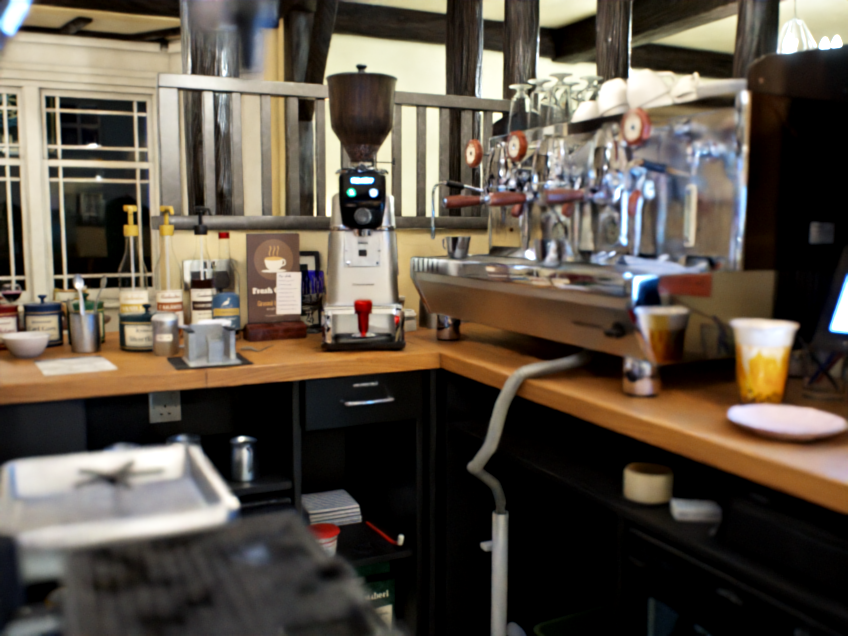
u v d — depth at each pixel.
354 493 2.443
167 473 1.041
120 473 0.945
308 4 4.845
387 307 2.033
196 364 1.713
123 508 0.936
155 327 1.874
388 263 2.041
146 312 1.966
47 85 5.276
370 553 2.027
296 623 0.587
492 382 1.726
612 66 2.238
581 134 1.843
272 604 0.621
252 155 5.384
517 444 1.779
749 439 1.152
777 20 1.788
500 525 2.000
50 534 0.746
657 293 1.362
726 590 1.168
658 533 1.296
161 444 2.202
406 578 2.104
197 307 2.171
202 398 2.285
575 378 1.615
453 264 1.924
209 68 3.123
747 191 1.430
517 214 1.918
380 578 2.133
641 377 1.424
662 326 1.375
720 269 1.462
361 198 1.934
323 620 0.596
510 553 2.106
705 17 4.860
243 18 0.492
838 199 1.540
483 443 1.816
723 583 1.173
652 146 1.602
